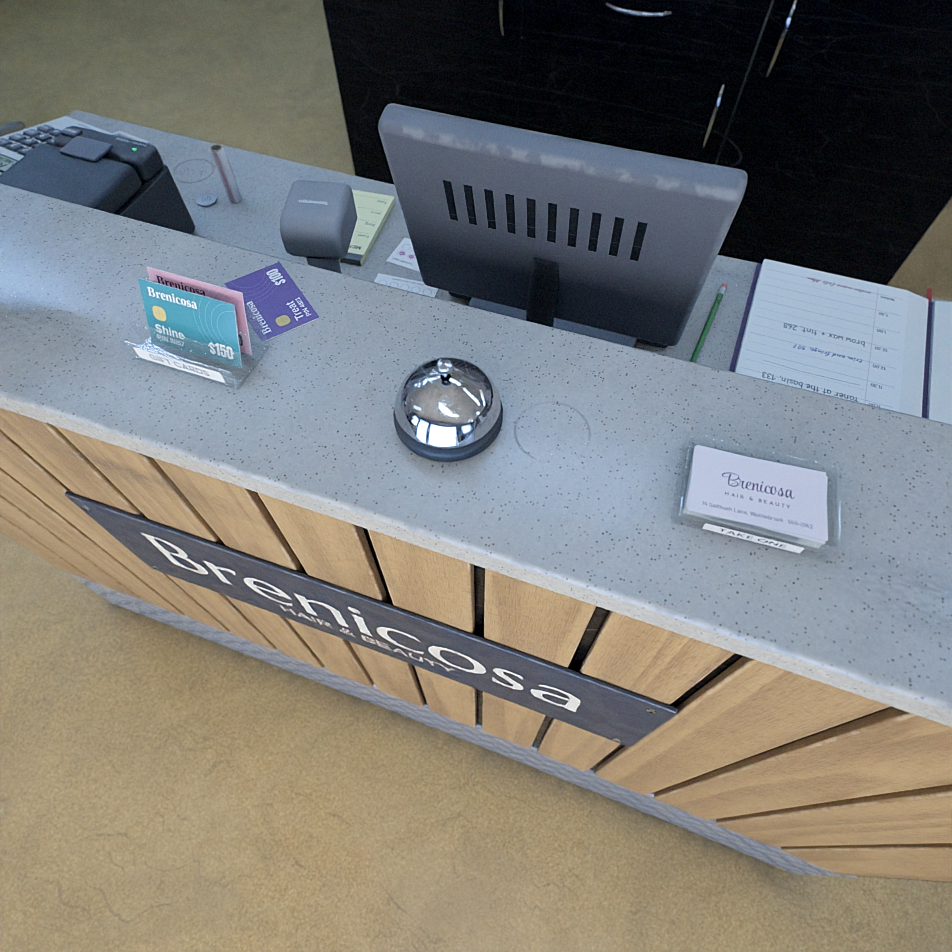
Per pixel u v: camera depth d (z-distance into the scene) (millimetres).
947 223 2220
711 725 607
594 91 1741
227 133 2572
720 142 1736
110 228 607
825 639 391
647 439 471
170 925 1191
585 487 450
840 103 1572
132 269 576
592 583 412
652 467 458
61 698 1408
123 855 1250
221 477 481
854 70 1511
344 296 556
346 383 503
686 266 563
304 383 504
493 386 459
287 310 546
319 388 501
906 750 483
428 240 659
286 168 994
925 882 1216
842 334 777
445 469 459
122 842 1262
